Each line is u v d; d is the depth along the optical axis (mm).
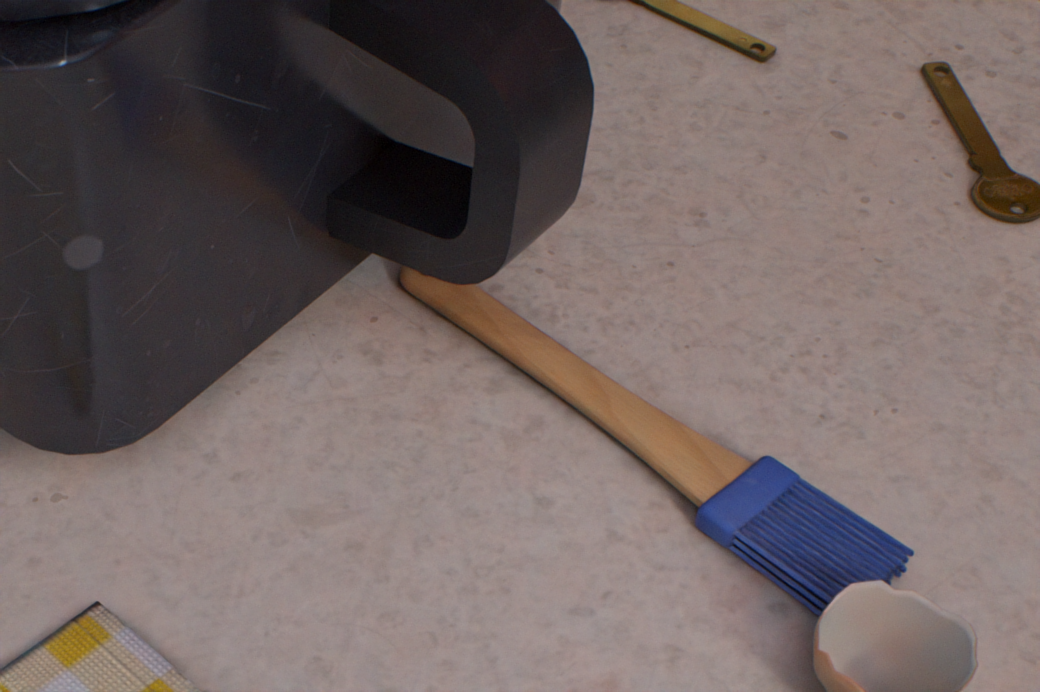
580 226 600
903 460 531
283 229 502
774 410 545
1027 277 579
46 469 538
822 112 635
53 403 486
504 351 556
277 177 483
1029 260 584
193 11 411
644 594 502
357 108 496
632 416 532
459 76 438
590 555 511
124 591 508
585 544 514
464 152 565
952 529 514
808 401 547
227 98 442
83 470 538
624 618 497
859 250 589
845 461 531
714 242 594
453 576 508
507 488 528
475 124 446
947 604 497
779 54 657
